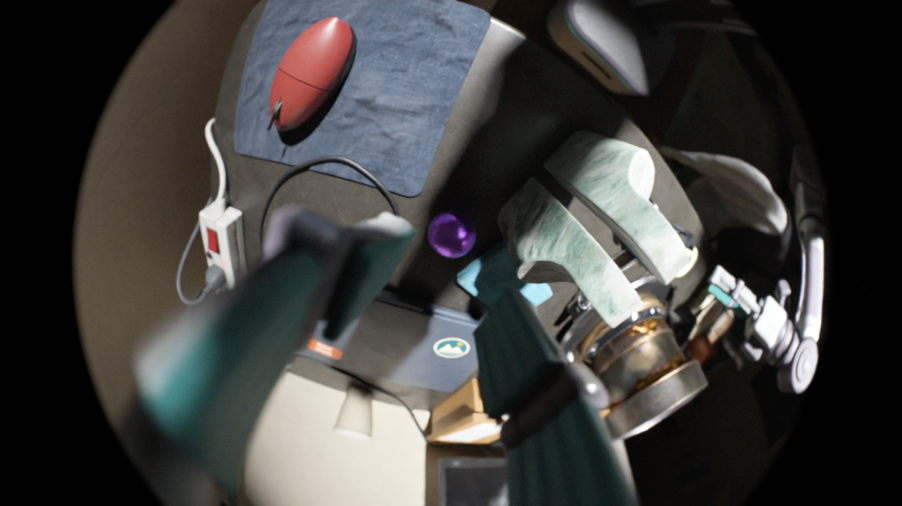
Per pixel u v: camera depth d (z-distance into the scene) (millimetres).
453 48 133
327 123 163
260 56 109
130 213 99
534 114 168
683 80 532
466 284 256
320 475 309
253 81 123
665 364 198
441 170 198
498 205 218
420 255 250
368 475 361
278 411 371
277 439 320
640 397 189
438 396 471
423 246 243
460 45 132
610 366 263
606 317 92
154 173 138
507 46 133
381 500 321
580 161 148
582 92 152
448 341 306
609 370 262
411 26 120
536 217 164
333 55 110
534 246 150
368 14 108
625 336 260
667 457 1552
